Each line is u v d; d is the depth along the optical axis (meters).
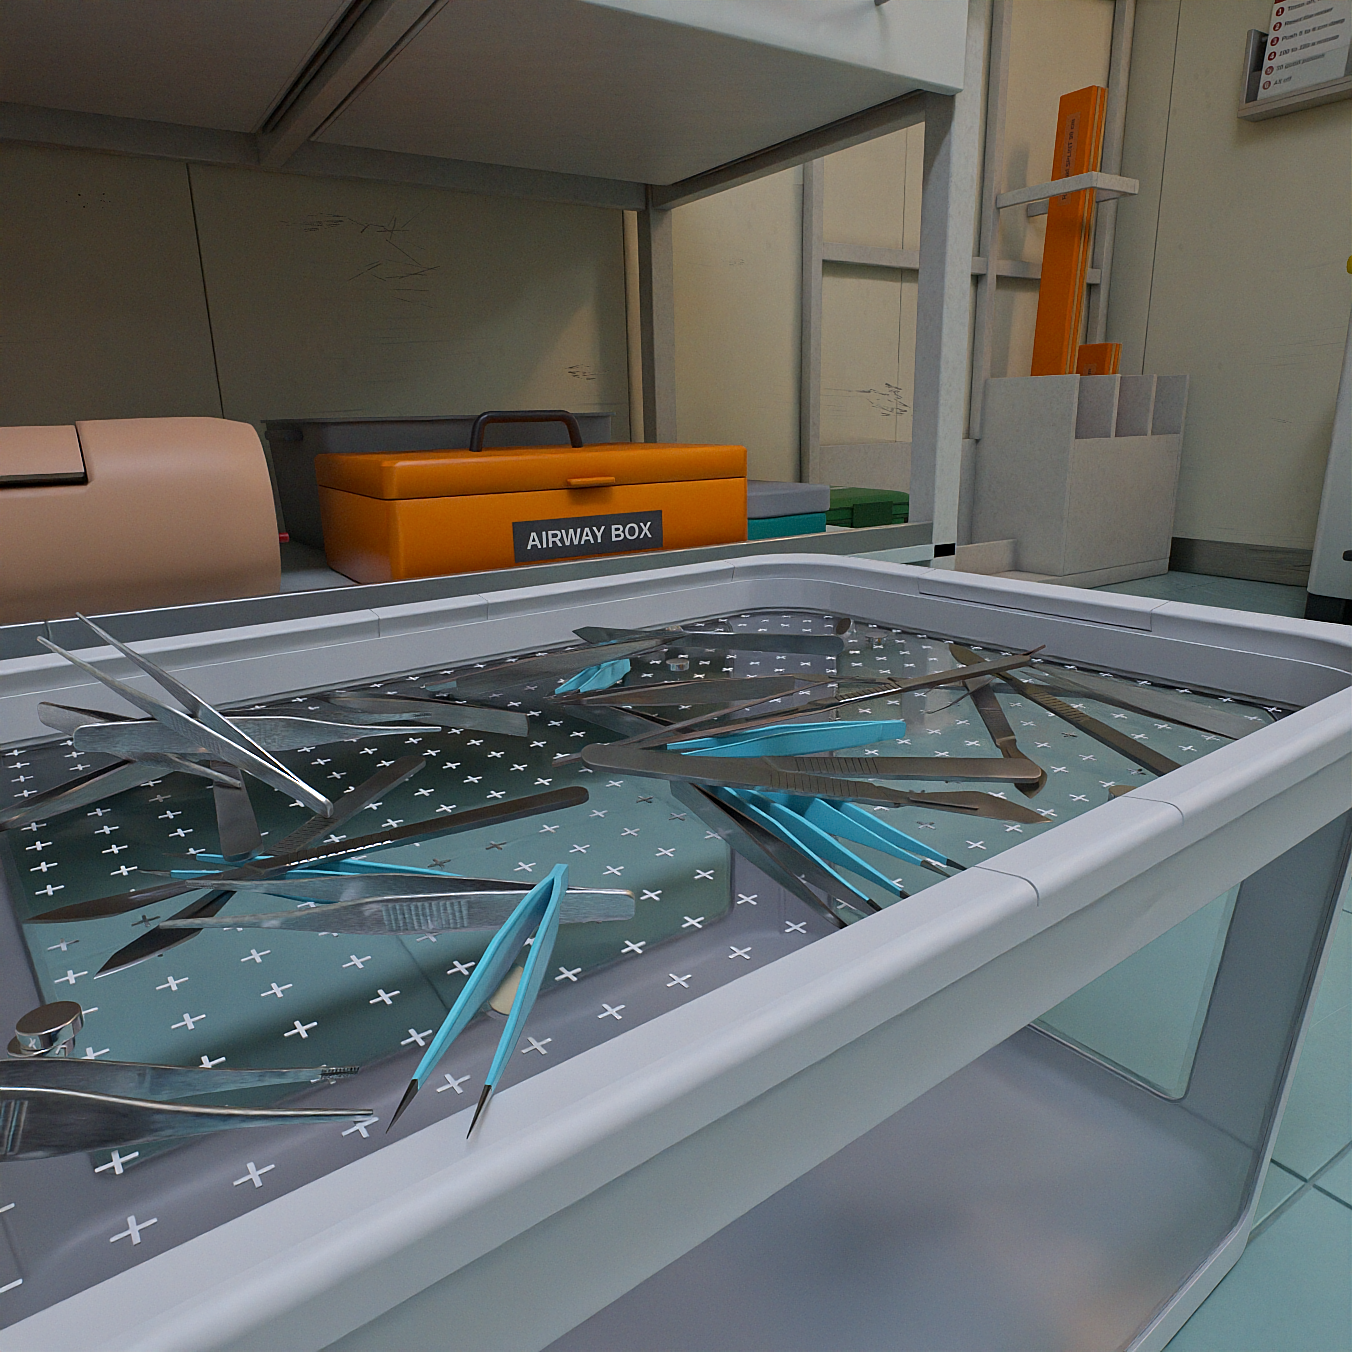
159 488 0.662
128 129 1.057
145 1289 0.108
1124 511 1.957
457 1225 0.120
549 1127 0.130
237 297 1.212
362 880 0.248
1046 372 1.903
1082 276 1.849
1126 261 2.109
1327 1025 0.572
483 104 0.972
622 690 0.411
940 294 0.994
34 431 0.649
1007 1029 0.202
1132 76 2.033
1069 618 0.493
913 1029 0.180
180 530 0.671
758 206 1.604
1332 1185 0.455
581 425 1.169
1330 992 0.603
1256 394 1.930
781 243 1.645
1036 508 1.899
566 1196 0.130
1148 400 1.931
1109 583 1.982
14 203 1.072
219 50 0.816
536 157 1.175
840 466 1.804
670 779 0.296
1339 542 1.537
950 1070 0.191
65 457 0.640
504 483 0.802
